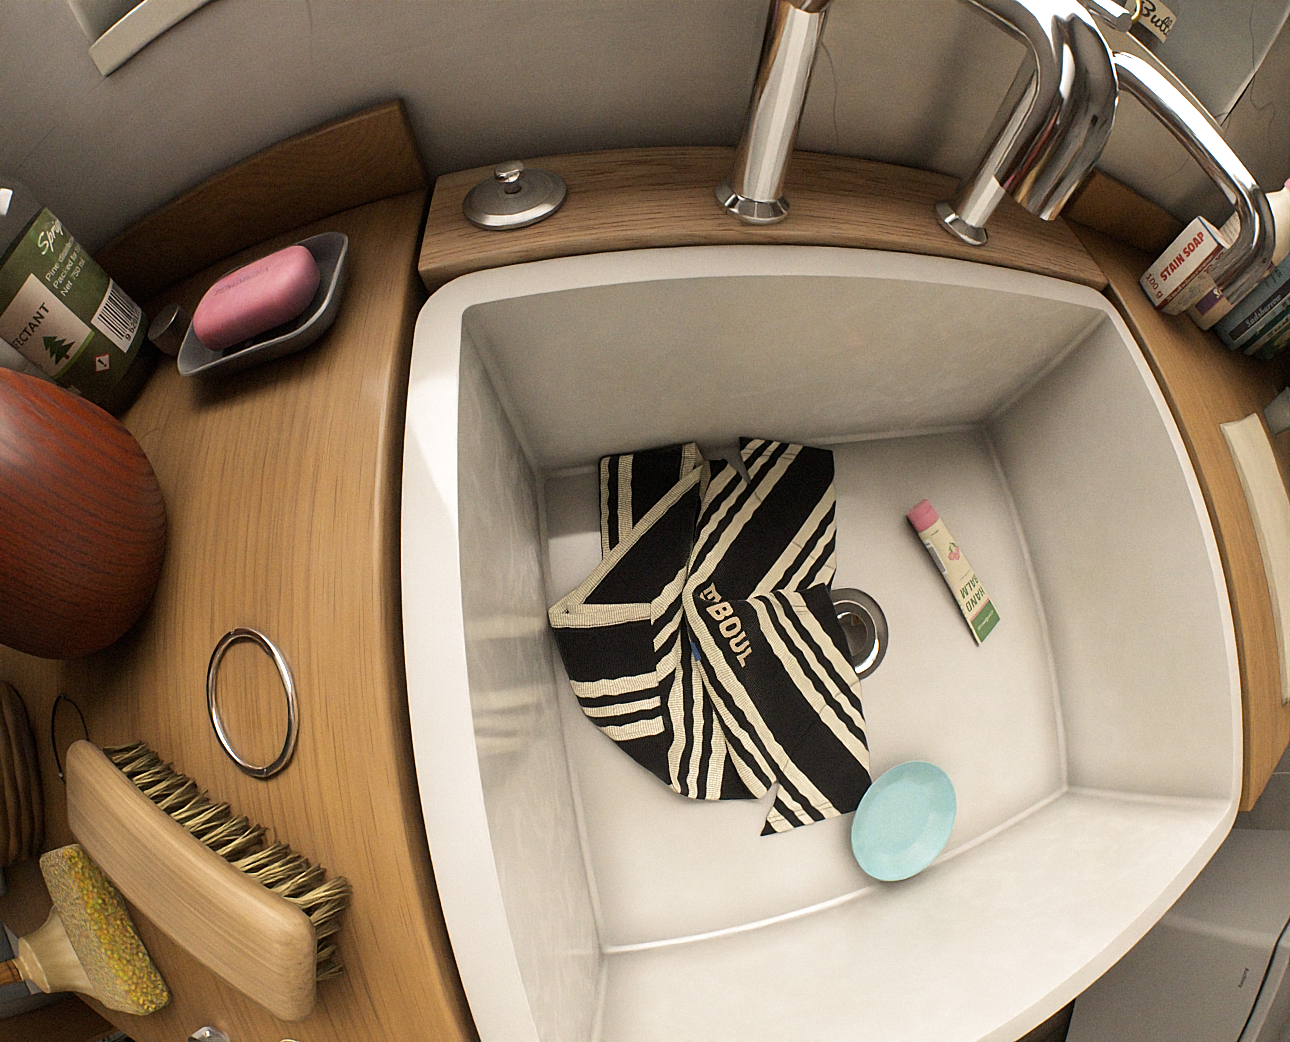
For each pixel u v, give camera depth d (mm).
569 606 405
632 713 372
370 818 149
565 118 256
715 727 381
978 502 455
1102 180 244
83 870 92
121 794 101
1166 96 65
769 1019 192
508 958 139
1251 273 67
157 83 115
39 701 141
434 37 179
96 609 122
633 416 386
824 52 211
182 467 198
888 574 429
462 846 156
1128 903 133
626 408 373
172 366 224
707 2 181
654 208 256
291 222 255
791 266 255
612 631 397
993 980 148
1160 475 248
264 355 204
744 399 383
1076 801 307
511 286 246
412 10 157
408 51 182
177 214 200
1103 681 315
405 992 122
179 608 173
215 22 104
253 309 191
